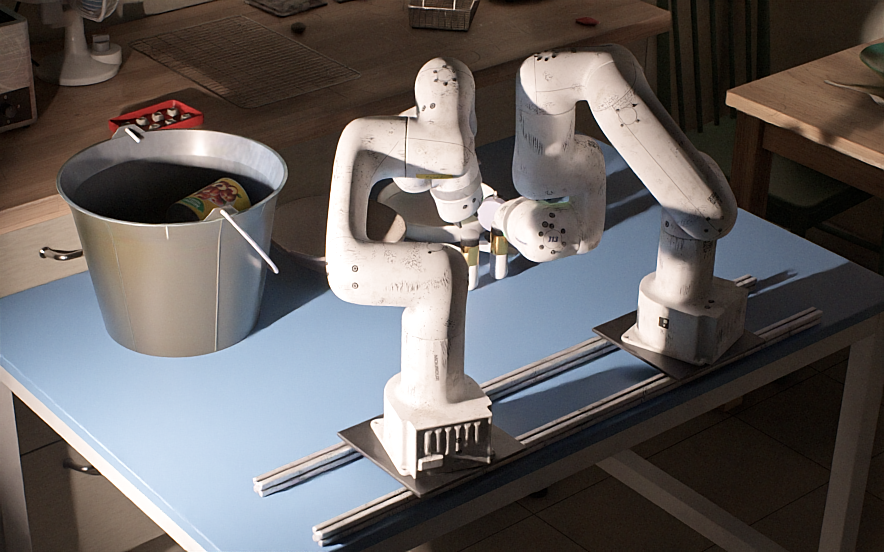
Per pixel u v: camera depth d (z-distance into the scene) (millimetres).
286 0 3516
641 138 2226
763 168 3638
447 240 2799
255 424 2361
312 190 3133
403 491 2201
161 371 2473
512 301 2668
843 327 2651
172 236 2364
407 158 2239
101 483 3092
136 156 2603
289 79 3119
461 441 2209
